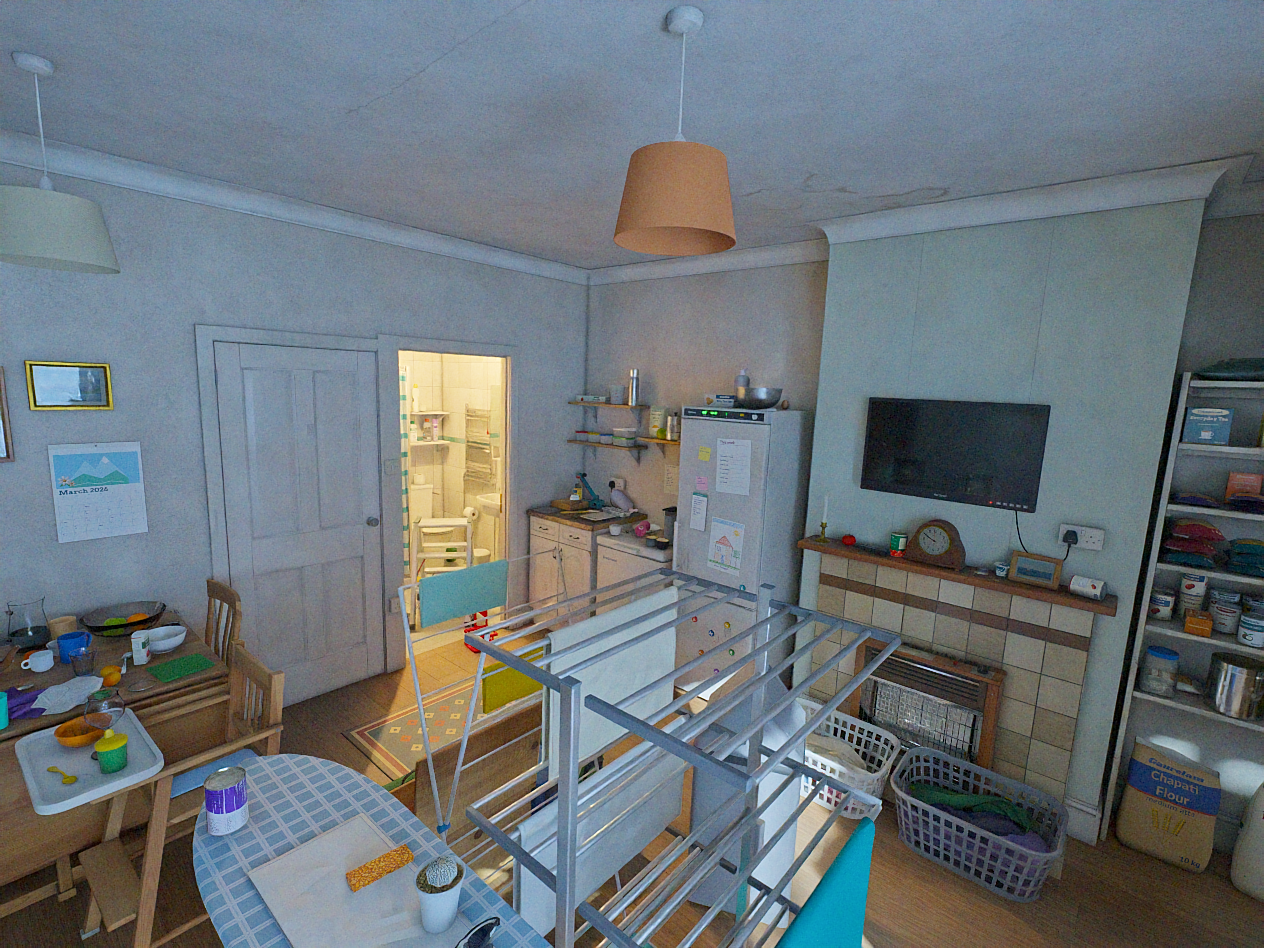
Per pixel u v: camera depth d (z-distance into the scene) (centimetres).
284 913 106.5
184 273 271.9
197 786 189.1
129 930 197.7
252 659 201.7
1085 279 237.8
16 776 181.3
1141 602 242.4
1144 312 227.1
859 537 307.3
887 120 185.1
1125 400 233.2
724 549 330.1
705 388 401.7
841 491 311.2
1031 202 244.8
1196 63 147.5
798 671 337.2
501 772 211.9
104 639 243.4
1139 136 189.1
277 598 321.2
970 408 260.5
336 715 326.8
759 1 130.7
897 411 280.5
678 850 121.9
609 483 459.6
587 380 473.8
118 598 269.1
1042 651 256.6
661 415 414.7
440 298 370.1
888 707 297.2
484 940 99.0
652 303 424.3
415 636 429.7
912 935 207.3
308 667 338.2
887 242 285.1
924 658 275.7
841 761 279.1
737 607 328.5
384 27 146.0
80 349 248.8
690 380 409.1
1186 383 225.2
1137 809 248.4
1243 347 234.9
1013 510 261.4
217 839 123.4
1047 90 163.3
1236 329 235.7
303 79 173.5
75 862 223.7
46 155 232.5
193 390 280.3
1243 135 185.4
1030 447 247.4
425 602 170.3
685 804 268.0
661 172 131.3
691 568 346.4
